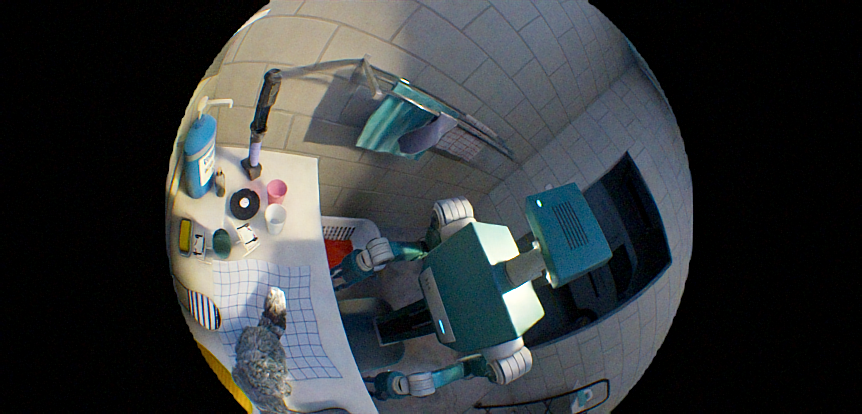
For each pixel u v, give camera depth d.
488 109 1.173
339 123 0.923
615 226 3.098
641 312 0.890
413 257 0.820
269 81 0.299
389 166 1.336
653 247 3.901
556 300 3.689
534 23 0.641
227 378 0.130
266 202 0.506
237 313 0.298
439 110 0.821
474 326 0.462
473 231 0.500
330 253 1.479
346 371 0.407
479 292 0.467
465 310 0.488
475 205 2.293
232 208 0.399
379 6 0.480
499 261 0.493
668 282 0.671
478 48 0.780
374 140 0.840
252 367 0.176
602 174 1.377
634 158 1.083
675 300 0.445
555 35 0.705
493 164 1.735
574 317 3.471
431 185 1.693
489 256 0.476
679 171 0.577
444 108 0.821
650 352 0.504
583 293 3.414
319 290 0.495
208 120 0.235
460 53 0.790
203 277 0.254
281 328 0.344
